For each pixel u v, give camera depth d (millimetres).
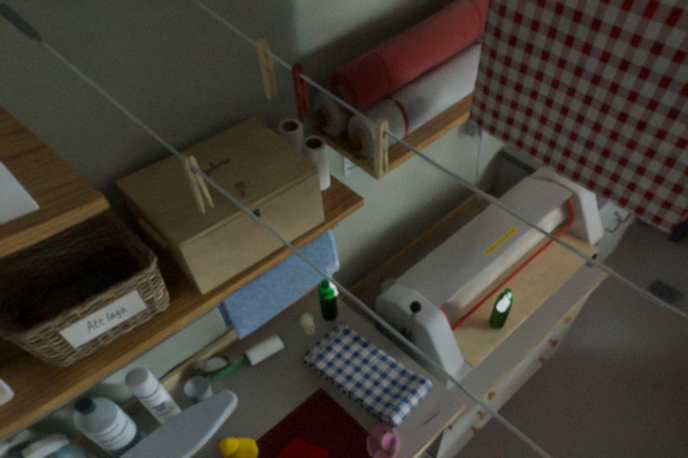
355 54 1203
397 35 1145
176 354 1382
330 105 1147
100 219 947
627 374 2525
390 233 1809
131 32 856
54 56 810
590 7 876
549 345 2214
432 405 1419
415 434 1372
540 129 1067
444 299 1501
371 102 1119
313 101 1193
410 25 1279
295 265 1138
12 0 760
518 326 1812
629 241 2998
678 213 972
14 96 807
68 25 803
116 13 831
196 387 1436
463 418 1642
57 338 838
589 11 880
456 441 1991
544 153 1092
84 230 988
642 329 2669
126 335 931
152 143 978
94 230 956
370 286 1897
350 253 1697
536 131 1076
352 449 1345
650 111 900
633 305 2751
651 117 904
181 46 917
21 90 808
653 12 826
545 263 1775
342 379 1416
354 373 1426
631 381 2505
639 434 2359
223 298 1001
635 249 2965
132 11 843
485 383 1687
